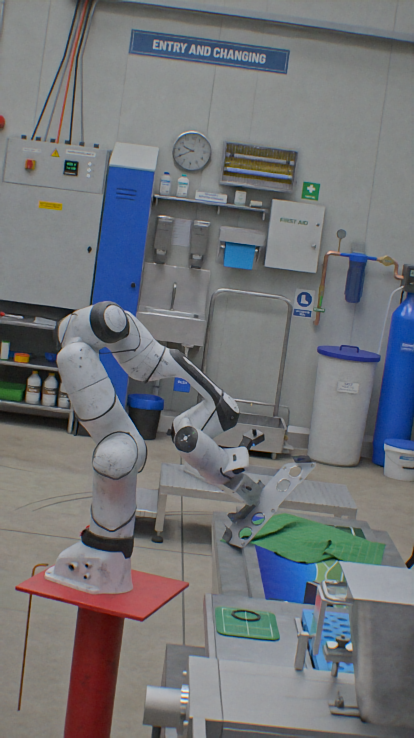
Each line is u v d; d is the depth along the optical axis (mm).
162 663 5199
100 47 9260
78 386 3313
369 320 9567
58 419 9547
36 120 9322
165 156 9376
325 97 9340
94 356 3341
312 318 9557
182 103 9327
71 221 9198
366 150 9397
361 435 9261
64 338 3401
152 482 8092
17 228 9197
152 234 9451
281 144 9380
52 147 9124
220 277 9503
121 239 8893
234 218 9447
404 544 7421
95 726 3418
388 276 9525
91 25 9237
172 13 9237
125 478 3269
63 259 9233
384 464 9381
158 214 9432
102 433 3384
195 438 3444
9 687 4753
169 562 6536
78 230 9208
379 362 9611
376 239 9487
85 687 3401
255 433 3604
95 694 3403
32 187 9160
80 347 3327
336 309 9551
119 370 9015
